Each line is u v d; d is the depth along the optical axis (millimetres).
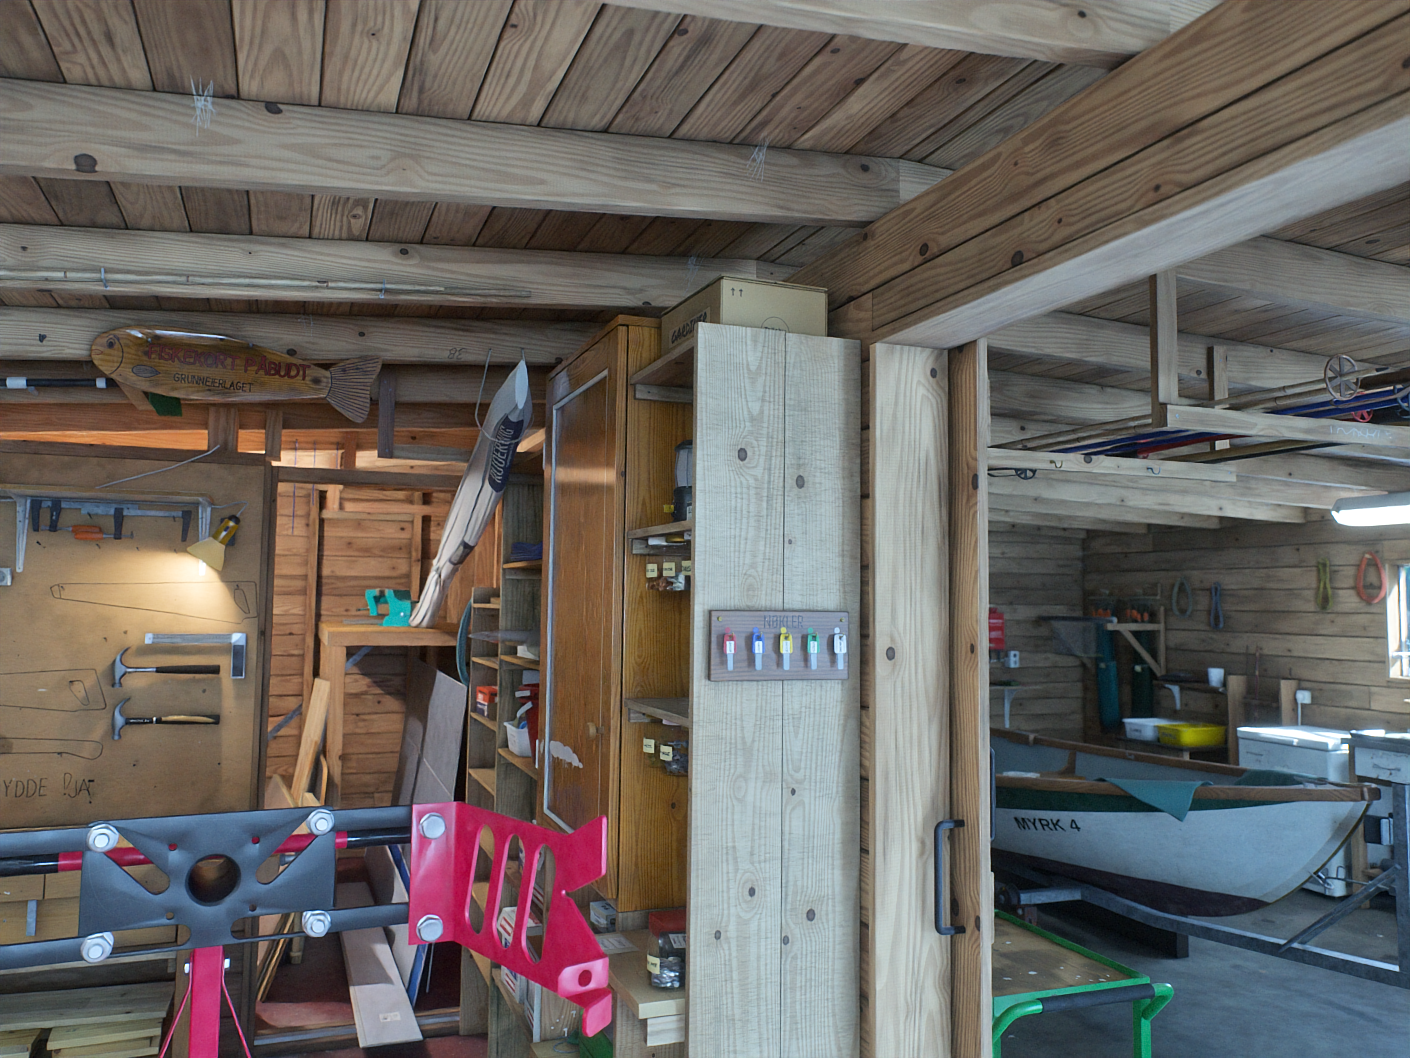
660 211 1880
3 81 1524
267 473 3830
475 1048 3799
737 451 1893
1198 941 5130
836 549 1949
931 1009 1888
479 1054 3750
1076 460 2891
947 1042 1895
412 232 2294
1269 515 6695
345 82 1601
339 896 5612
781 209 1938
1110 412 3827
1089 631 7861
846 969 1903
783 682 1896
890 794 1887
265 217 2152
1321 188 1201
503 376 3750
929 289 1791
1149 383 3764
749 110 1782
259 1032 3792
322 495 6698
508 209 2186
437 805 1841
